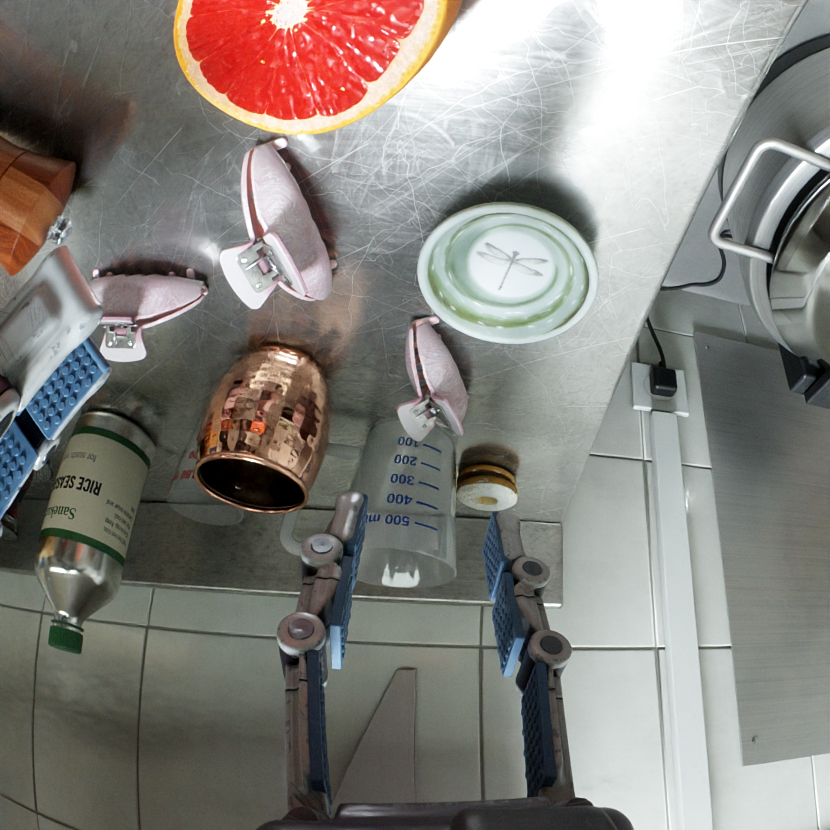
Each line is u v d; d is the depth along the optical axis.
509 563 0.206
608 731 0.552
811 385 0.657
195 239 0.179
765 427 0.776
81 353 0.090
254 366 0.249
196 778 0.376
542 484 0.501
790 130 0.386
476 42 0.135
